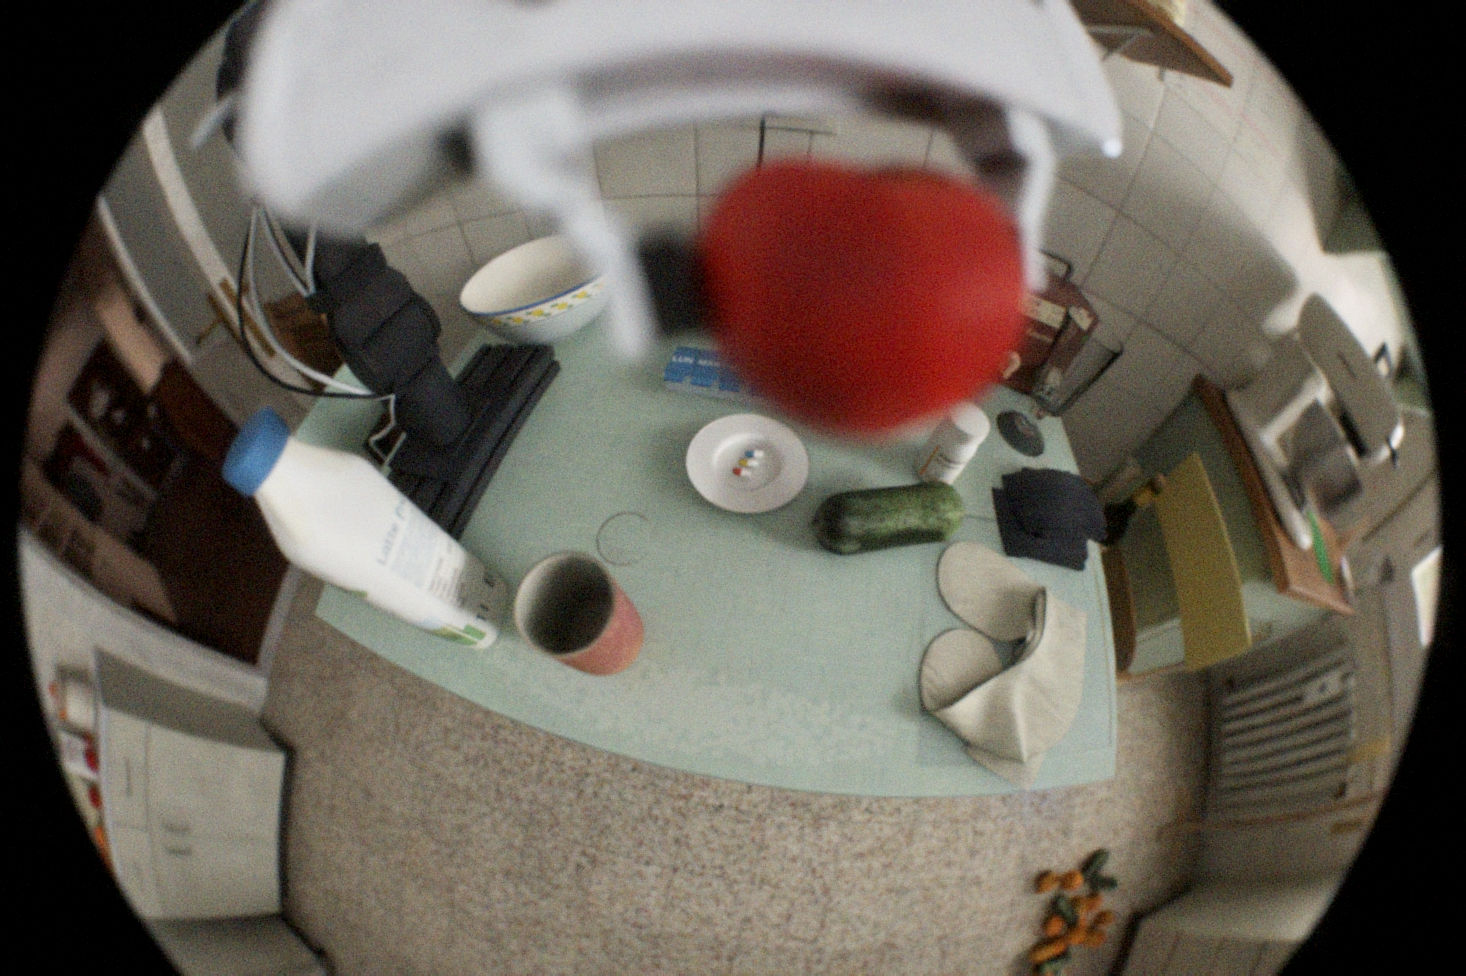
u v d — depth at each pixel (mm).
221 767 383
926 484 333
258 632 956
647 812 841
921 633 316
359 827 695
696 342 490
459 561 256
